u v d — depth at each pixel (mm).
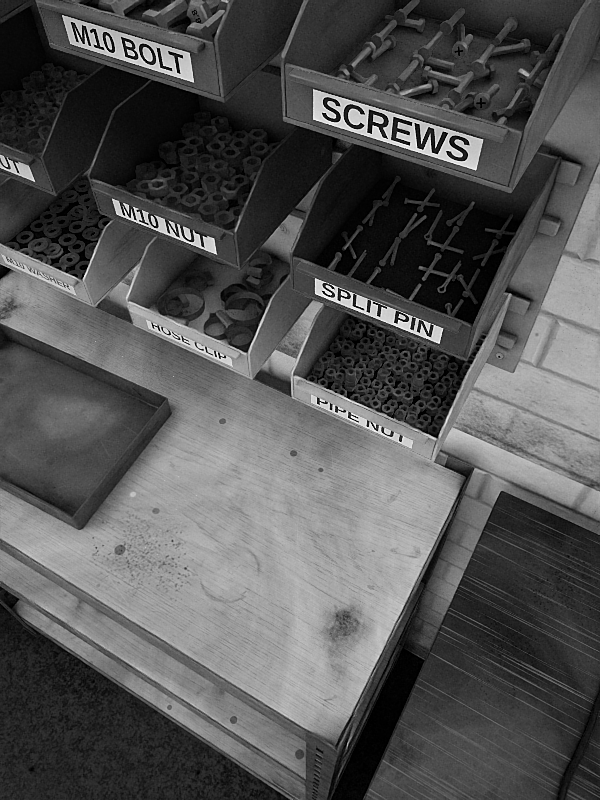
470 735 687
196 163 621
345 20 438
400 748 680
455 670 725
